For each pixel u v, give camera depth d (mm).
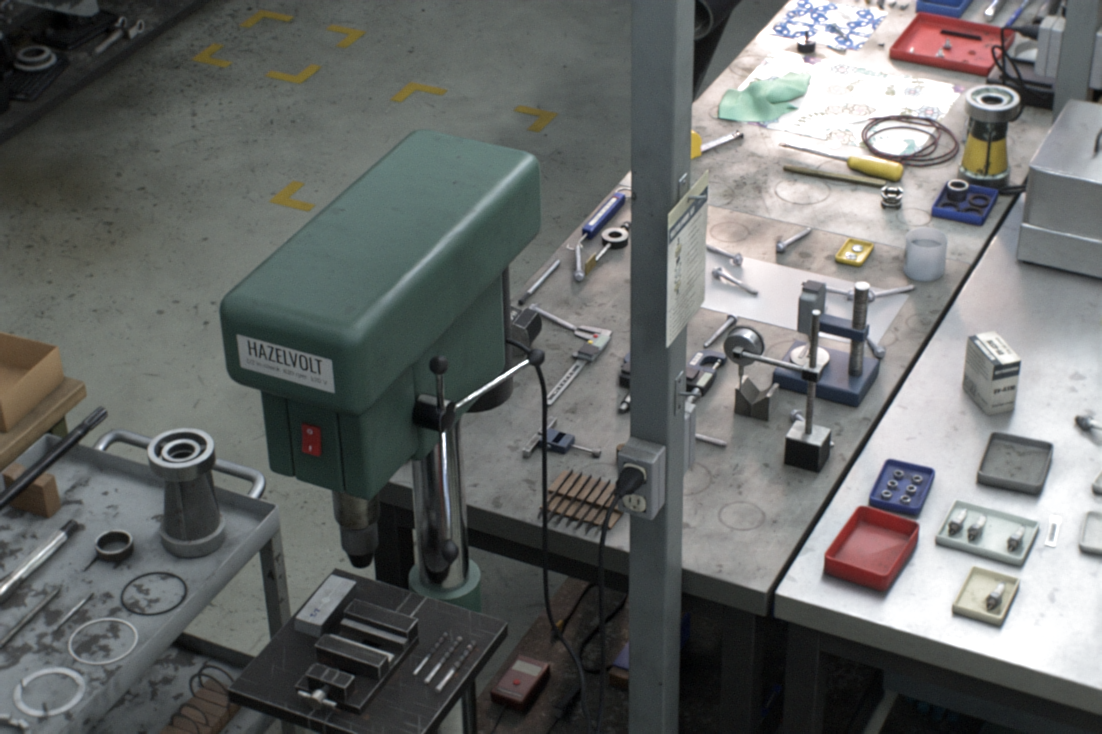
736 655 3160
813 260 3797
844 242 3846
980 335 3408
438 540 2953
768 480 3266
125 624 3091
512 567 4500
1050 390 3451
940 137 4169
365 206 2633
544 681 3997
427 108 6246
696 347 3573
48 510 3291
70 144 6101
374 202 2641
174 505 3174
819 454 3257
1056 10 4639
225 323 2477
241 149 6057
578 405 3440
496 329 2805
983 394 3393
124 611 3115
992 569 3082
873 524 3162
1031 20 4600
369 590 2984
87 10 5646
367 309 2441
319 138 6104
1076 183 3633
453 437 2862
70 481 3378
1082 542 3122
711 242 3855
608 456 3325
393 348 2484
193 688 3483
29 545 3246
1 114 6038
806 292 3391
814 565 3096
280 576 3328
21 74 6199
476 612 2941
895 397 3491
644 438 2907
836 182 4029
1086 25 3912
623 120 6161
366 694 2786
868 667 4020
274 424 2590
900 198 3928
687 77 2610
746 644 3138
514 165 2716
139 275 5501
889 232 3873
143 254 5588
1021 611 3004
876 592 3044
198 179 5917
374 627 2870
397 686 2820
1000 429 3365
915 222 3900
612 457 3322
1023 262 3777
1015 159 4090
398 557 3386
